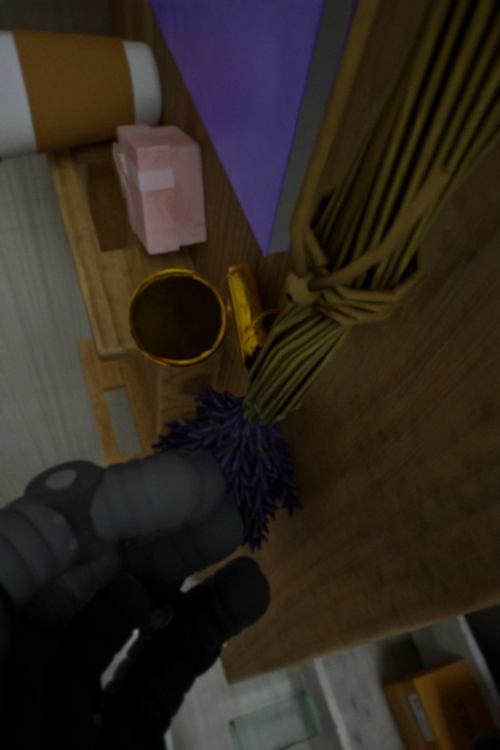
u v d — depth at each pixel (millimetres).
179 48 253
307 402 230
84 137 337
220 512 127
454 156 85
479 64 73
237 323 226
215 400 235
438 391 146
